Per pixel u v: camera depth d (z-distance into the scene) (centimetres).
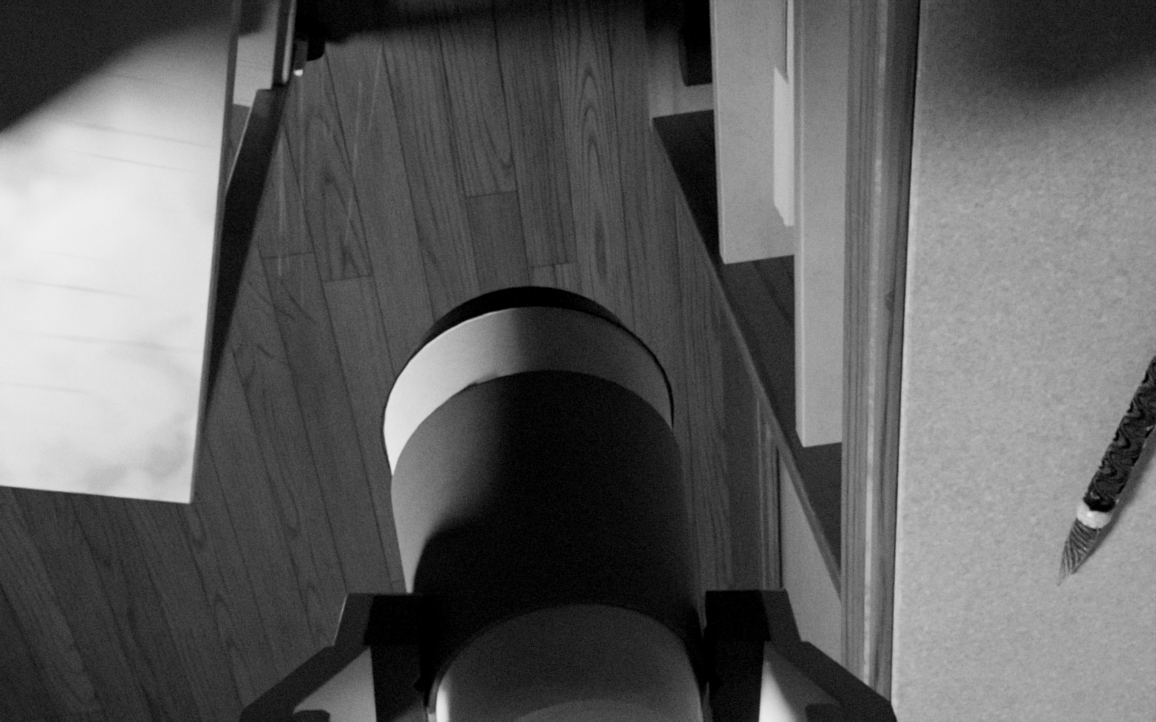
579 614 21.6
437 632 22.7
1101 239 42.8
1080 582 50.8
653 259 146.3
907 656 51.9
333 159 135.9
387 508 160.5
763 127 93.7
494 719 20.8
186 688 172.1
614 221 143.2
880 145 40.2
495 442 24.5
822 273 72.6
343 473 157.0
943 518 48.4
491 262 144.2
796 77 67.5
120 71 54.3
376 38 129.8
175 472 65.0
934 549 49.1
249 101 109.2
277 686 20.8
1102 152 41.1
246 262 83.7
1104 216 42.3
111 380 61.9
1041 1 38.3
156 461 64.6
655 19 120.6
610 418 25.3
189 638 167.7
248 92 108.7
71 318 60.0
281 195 137.4
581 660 21.0
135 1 53.0
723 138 93.8
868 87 40.1
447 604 22.7
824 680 20.8
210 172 57.0
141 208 57.6
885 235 41.8
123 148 56.1
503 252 143.7
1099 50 39.3
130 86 54.7
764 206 97.0
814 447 78.9
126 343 61.0
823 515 73.5
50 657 166.7
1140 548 50.2
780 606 22.8
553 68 133.4
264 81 108.4
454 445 25.0
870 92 40.0
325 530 161.2
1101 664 53.3
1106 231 42.6
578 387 25.6
